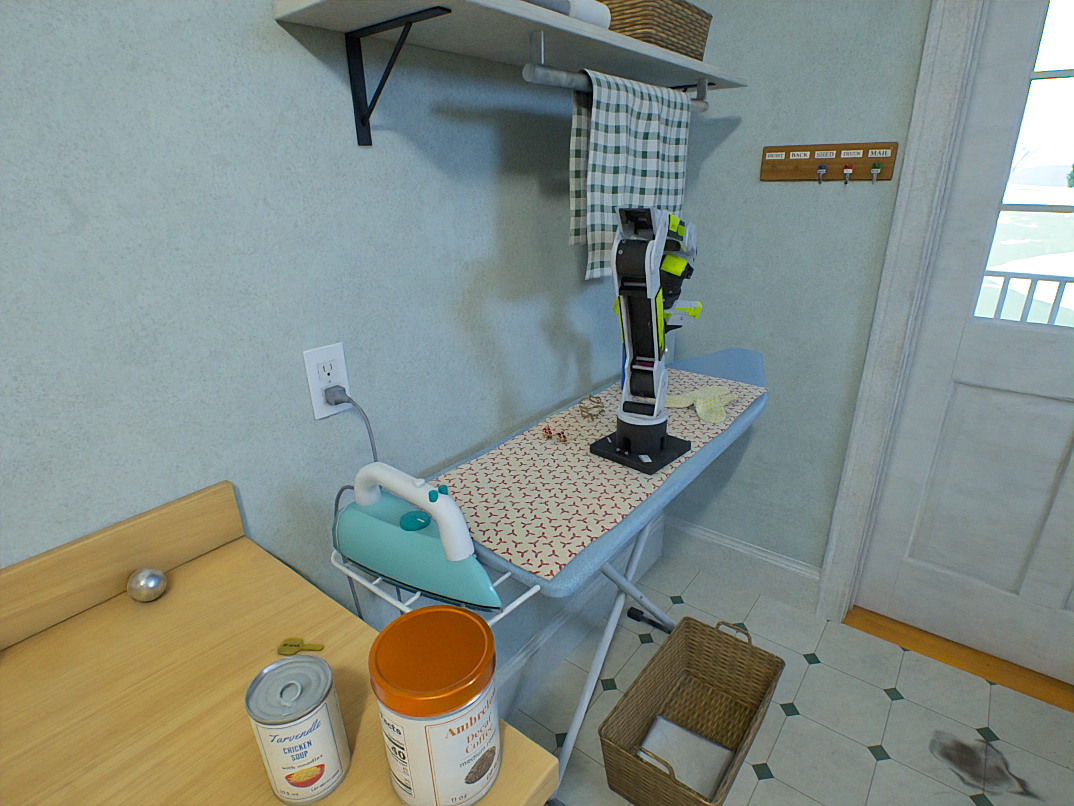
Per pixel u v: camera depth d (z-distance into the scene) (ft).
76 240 2.039
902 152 4.569
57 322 2.048
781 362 5.719
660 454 3.446
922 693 5.295
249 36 2.338
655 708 5.121
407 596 3.853
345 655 2.042
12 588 2.054
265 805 1.540
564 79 2.923
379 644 1.506
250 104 2.403
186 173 2.273
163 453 2.438
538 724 5.118
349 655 2.042
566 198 4.272
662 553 7.373
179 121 2.211
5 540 2.059
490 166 3.588
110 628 2.176
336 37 2.629
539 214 4.067
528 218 3.983
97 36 1.951
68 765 1.646
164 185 2.221
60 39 1.875
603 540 2.745
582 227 3.497
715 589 6.748
